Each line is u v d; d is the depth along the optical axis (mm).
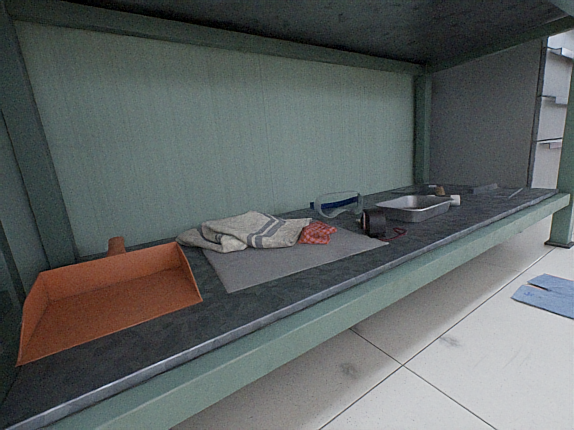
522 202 796
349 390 465
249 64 868
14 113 543
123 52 686
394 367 505
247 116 889
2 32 519
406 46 1026
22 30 585
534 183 1096
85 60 648
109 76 678
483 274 822
